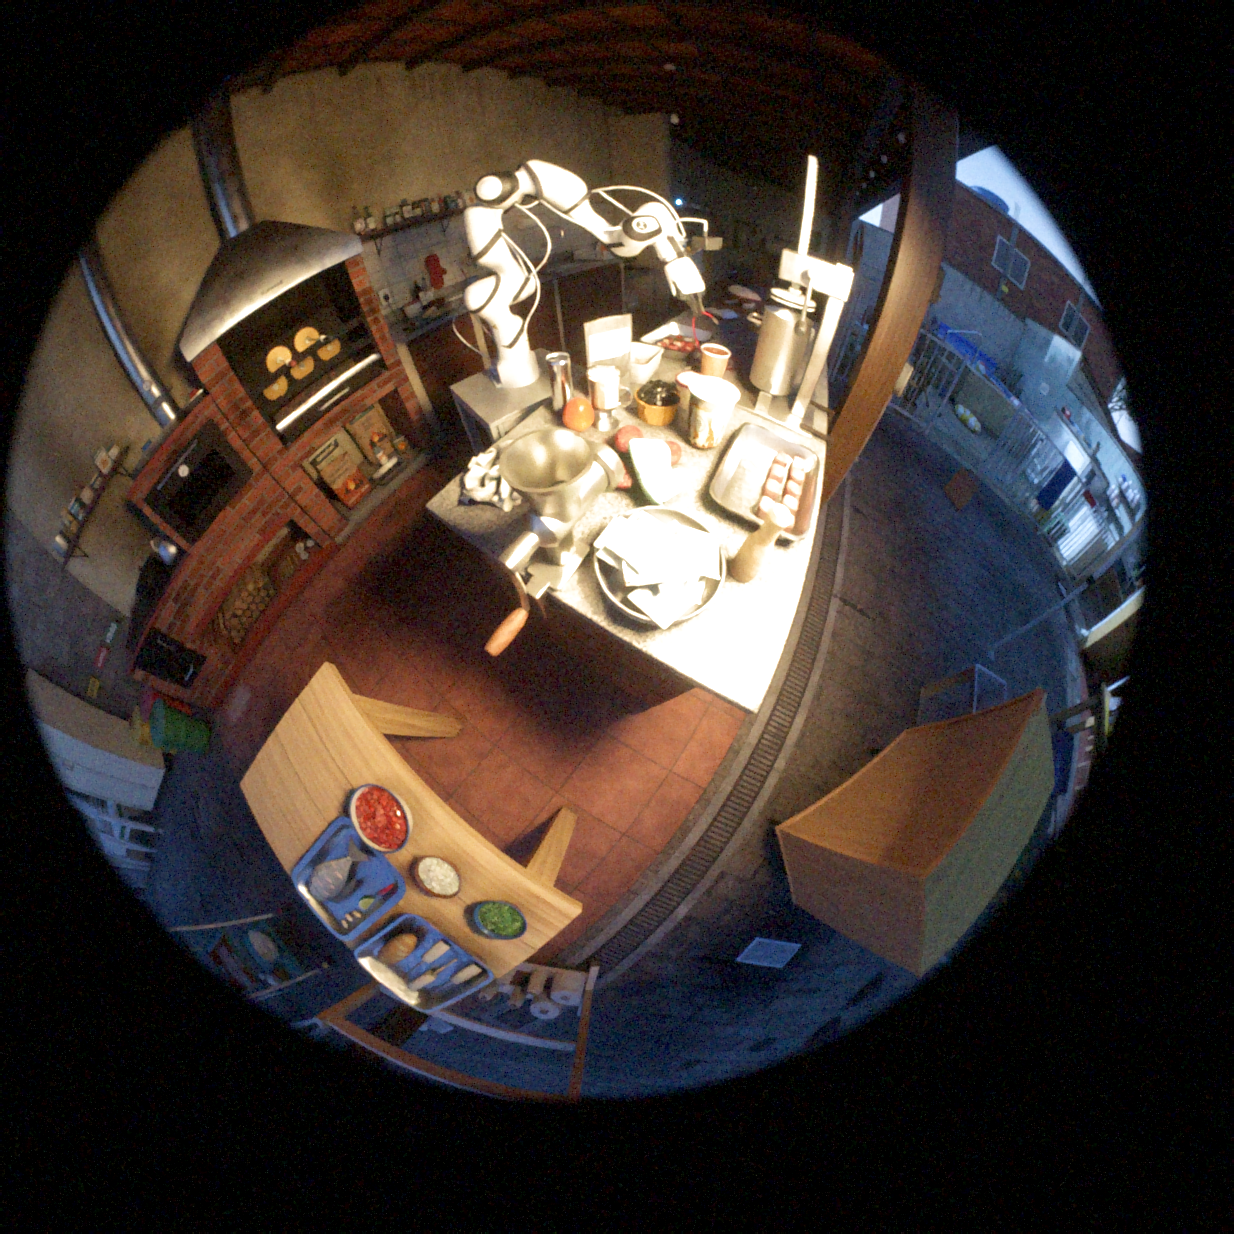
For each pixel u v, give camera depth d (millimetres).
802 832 530
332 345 1469
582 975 392
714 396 553
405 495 1980
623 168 2190
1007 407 1551
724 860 712
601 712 1158
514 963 202
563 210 570
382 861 327
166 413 655
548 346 2575
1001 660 706
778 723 1016
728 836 776
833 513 1587
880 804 404
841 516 1567
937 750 403
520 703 1202
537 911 288
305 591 1596
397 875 302
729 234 5162
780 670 1149
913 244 267
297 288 1011
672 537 474
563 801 952
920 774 378
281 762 426
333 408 1366
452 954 202
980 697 568
